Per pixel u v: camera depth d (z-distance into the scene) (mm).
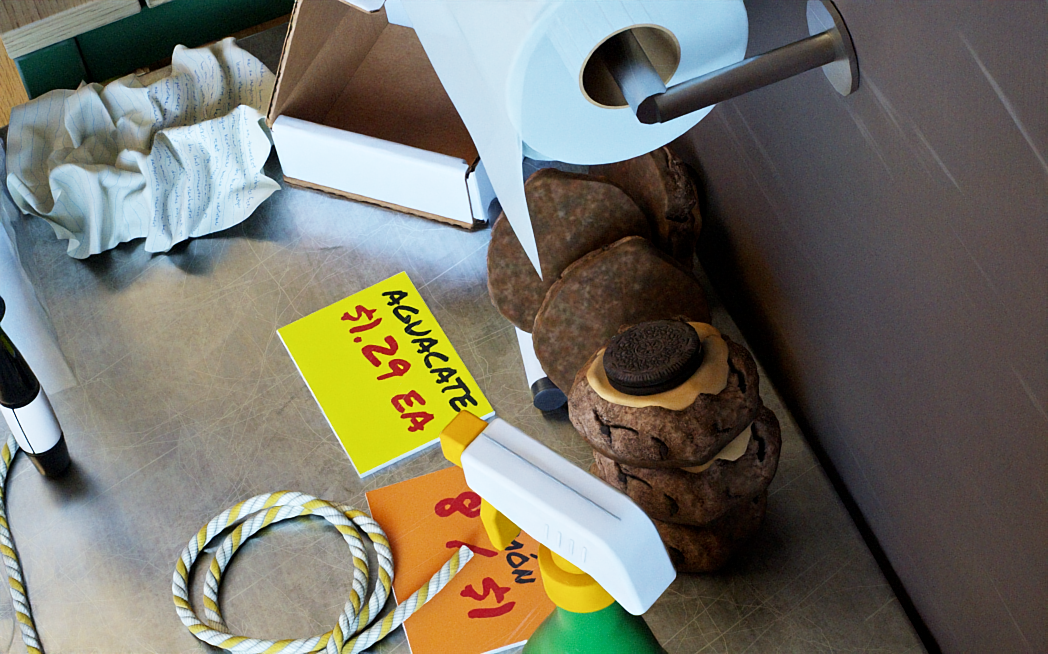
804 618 1067
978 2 717
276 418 1185
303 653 1093
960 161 790
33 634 1113
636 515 851
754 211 1100
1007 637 940
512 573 1102
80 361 1228
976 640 988
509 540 926
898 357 952
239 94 1336
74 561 1145
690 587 1086
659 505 1056
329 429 1176
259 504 1138
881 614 1062
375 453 1158
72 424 1201
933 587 1027
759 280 1141
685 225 1152
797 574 1082
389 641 1091
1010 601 918
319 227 1265
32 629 1115
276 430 1180
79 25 1406
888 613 1062
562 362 1132
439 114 1301
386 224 1259
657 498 1055
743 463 1055
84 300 1255
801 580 1080
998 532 901
